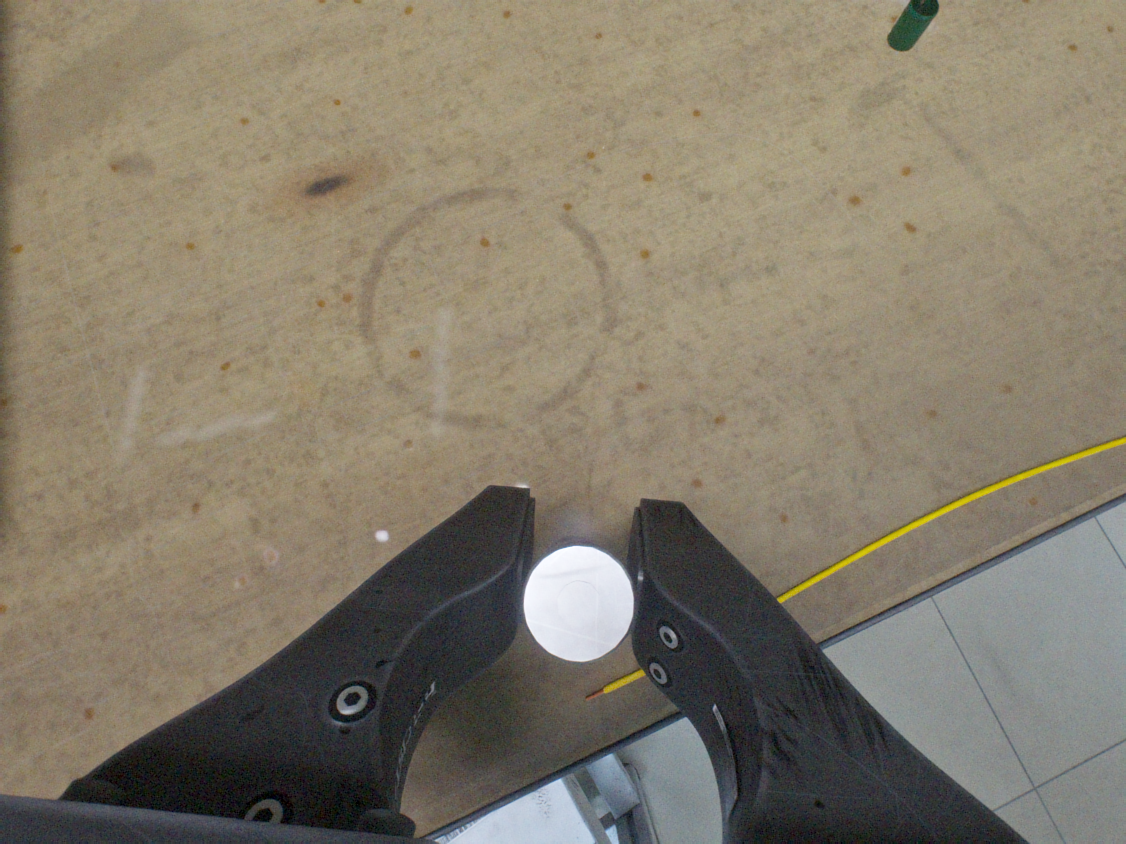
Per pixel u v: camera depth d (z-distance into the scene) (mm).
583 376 165
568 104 184
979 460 161
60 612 150
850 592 154
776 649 82
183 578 153
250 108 183
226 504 157
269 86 184
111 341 166
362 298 170
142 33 188
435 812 142
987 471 161
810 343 168
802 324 169
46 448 159
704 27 191
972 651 857
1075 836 807
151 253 172
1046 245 175
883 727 72
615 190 178
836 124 184
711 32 190
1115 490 160
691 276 172
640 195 178
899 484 160
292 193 177
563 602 90
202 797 60
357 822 59
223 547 154
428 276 171
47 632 149
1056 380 166
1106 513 902
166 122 181
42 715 145
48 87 184
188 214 175
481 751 145
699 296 171
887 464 161
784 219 176
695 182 179
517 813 388
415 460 160
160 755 64
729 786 81
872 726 72
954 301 171
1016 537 157
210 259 172
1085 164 181
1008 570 882
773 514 158
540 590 92
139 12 190
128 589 152
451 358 166
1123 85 188
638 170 179
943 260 174
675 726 832
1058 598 875
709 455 161
